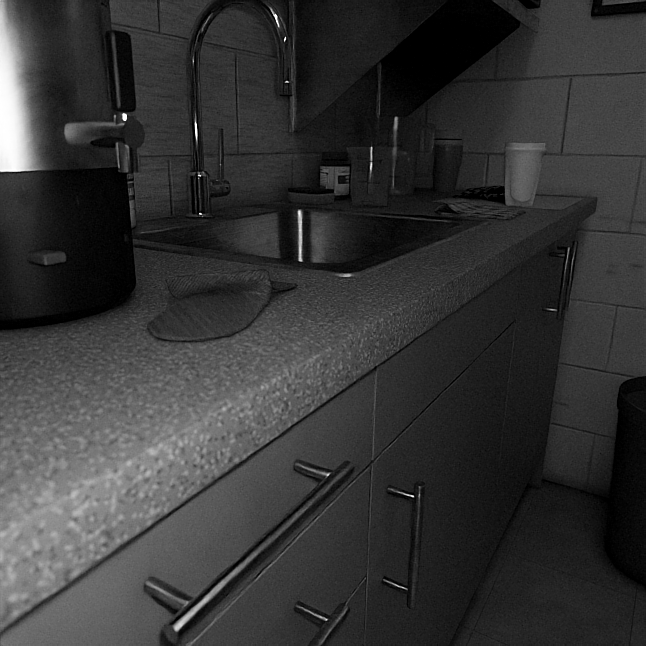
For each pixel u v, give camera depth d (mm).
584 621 1350
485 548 1248
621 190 1588
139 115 1003
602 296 1679
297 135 1413
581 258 1683
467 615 1364
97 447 279
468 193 1480
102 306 485
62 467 262
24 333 439
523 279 1128
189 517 374
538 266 1236
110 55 389
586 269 1683
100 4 449
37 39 404
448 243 845
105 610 324
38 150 420
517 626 1334
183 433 295
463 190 1757
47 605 290
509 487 1379
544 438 1765
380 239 1144
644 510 1410
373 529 659
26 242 429
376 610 713
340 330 454
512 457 1347
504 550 1582
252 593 456
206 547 395
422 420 744
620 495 1474
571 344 1758
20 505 234
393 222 1123
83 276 463
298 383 385
